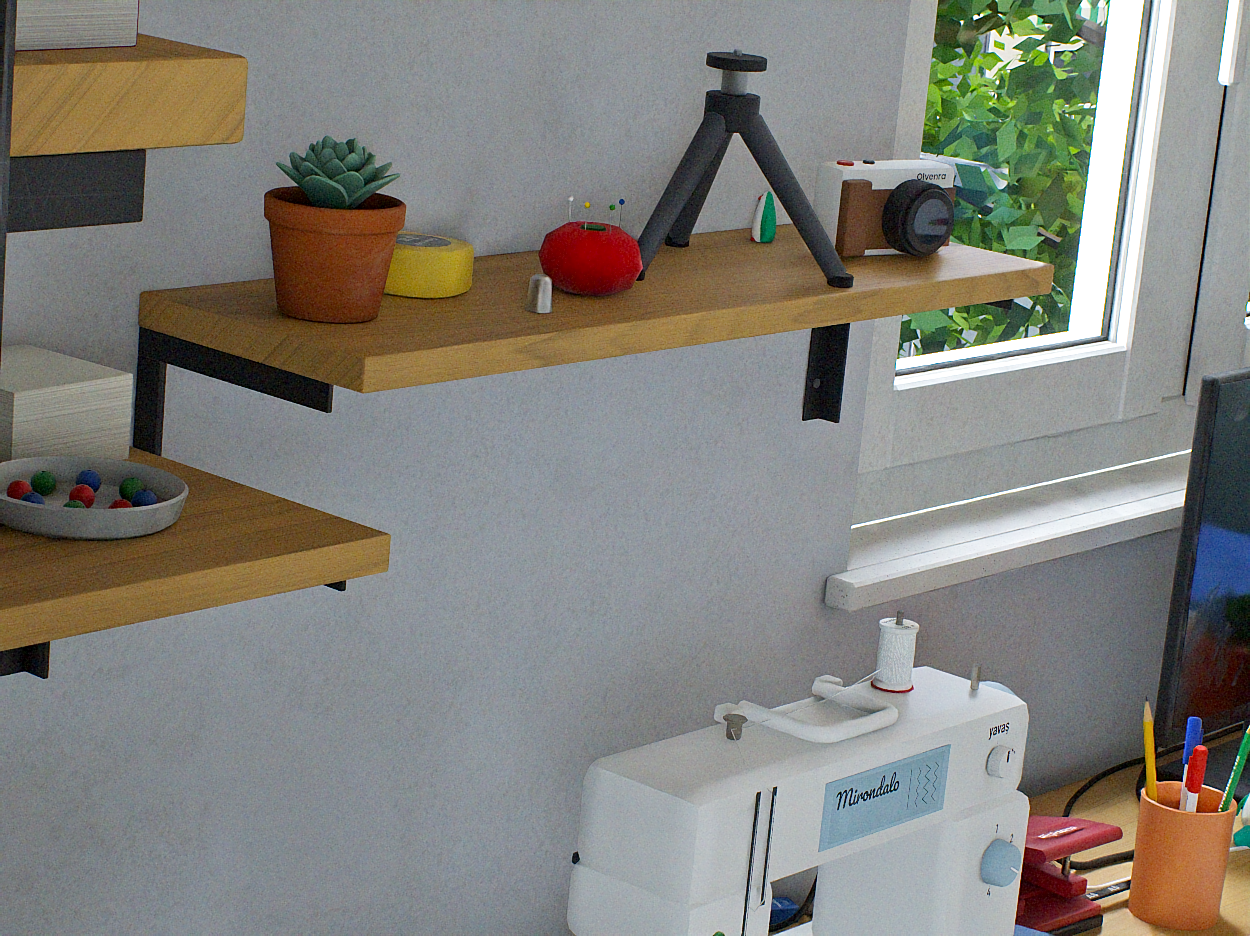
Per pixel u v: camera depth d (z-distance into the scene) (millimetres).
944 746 2095
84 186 753
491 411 2214
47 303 1891
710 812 1919
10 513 1649
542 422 2257
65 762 1985
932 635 2705
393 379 1839
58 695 1968
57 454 1778
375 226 1883
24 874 1981
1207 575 2663
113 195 760
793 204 2167
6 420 1748
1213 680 2713
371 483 2138
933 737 2091
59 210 749
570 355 1953
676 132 2297
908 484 2770
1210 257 3052
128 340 1946
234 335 1889
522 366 1922
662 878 1932
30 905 1990
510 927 2360
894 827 2074
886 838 2076
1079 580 2868
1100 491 2932
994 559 2695
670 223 2138
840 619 2595
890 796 2059
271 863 2148
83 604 1562
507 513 2251
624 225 2277
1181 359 3077
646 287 2108
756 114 2163
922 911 2146
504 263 2146
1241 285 3094
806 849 2001
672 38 2270
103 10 766
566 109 2202
